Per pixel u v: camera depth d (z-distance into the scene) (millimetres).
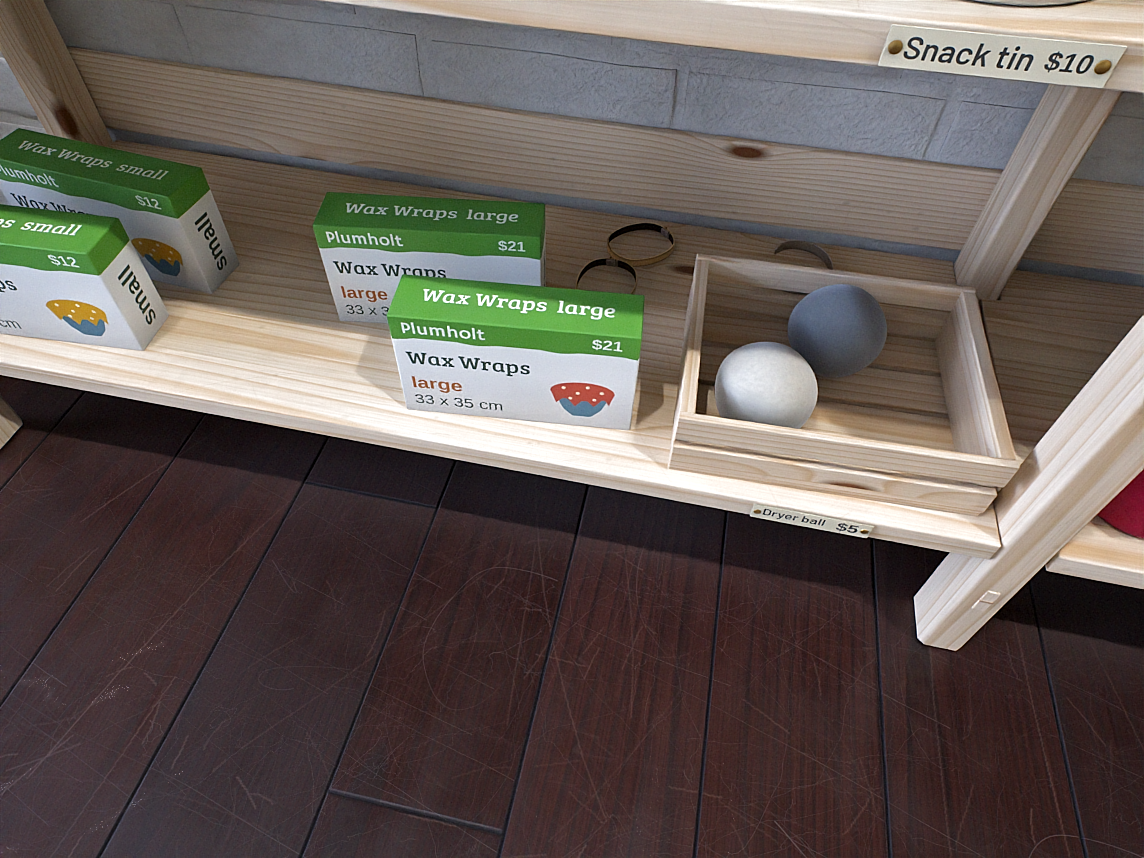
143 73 710
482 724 560
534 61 632
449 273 568
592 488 696
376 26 641
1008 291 653
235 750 545
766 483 518
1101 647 609
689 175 669
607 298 498
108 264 536
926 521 502
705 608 622
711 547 659
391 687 576
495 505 682
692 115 638
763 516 518
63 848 506
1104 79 276
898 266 672
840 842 516
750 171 654
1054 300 646
